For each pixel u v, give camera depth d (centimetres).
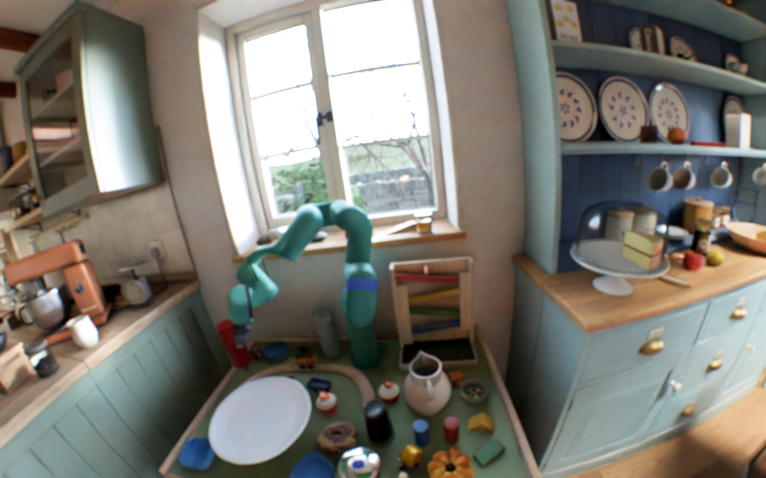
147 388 69.4
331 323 96.5
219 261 102.7
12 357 33.9
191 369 93.1
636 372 57.0
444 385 66.5
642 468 65.8
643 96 69.5
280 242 72.9
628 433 67.6
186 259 102.1
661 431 68.7
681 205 82.9
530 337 85.7
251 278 73.0
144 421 63.8
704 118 69.6
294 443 62.9
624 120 73.4
